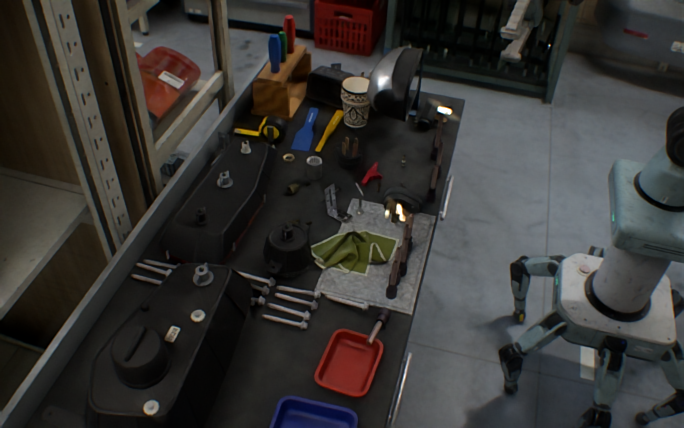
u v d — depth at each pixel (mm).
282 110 1613
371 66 3519
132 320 959
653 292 1779
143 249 1265
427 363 2063
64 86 1044
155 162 1330
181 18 3932
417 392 1979
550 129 3111
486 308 2244
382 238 1313
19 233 1142
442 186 1453
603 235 2544
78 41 975
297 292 1196
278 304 1180
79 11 1019
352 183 1451
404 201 1327
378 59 3582
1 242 1123
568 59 3682
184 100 1606
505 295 2291
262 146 1427
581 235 2540
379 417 1009
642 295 1642
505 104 3270
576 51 3733
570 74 3545
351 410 985
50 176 1358
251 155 1401
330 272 1239
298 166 1492
